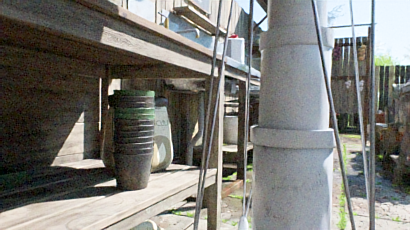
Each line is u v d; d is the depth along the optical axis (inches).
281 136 23.20
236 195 82.71
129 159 38.93
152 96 40.63
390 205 78.01
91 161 60.31
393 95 288.00
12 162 49.84
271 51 24.49
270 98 24.52
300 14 23.71
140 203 34.85
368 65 212.33
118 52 49.65
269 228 24.14
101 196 37.15
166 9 96.89
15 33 38.72
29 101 52.13
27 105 51.83
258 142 24.61
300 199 23.23
